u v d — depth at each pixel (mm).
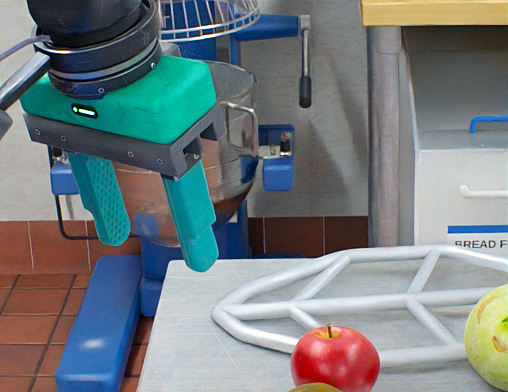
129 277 3297
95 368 2867
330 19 3223
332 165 3367
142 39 695
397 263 1350
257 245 3457
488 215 2579
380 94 2507
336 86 3287
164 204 2687
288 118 3326
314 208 3413
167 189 744
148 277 3234
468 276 1314
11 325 3238
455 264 1342
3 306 3343
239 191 2752
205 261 775
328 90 3292
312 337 1077
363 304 1229
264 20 2956
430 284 1301
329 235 3435
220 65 2908
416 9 2402
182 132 707
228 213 2785
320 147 3350
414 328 1216
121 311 3122
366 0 2422
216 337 1216
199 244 767
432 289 1290
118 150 728
